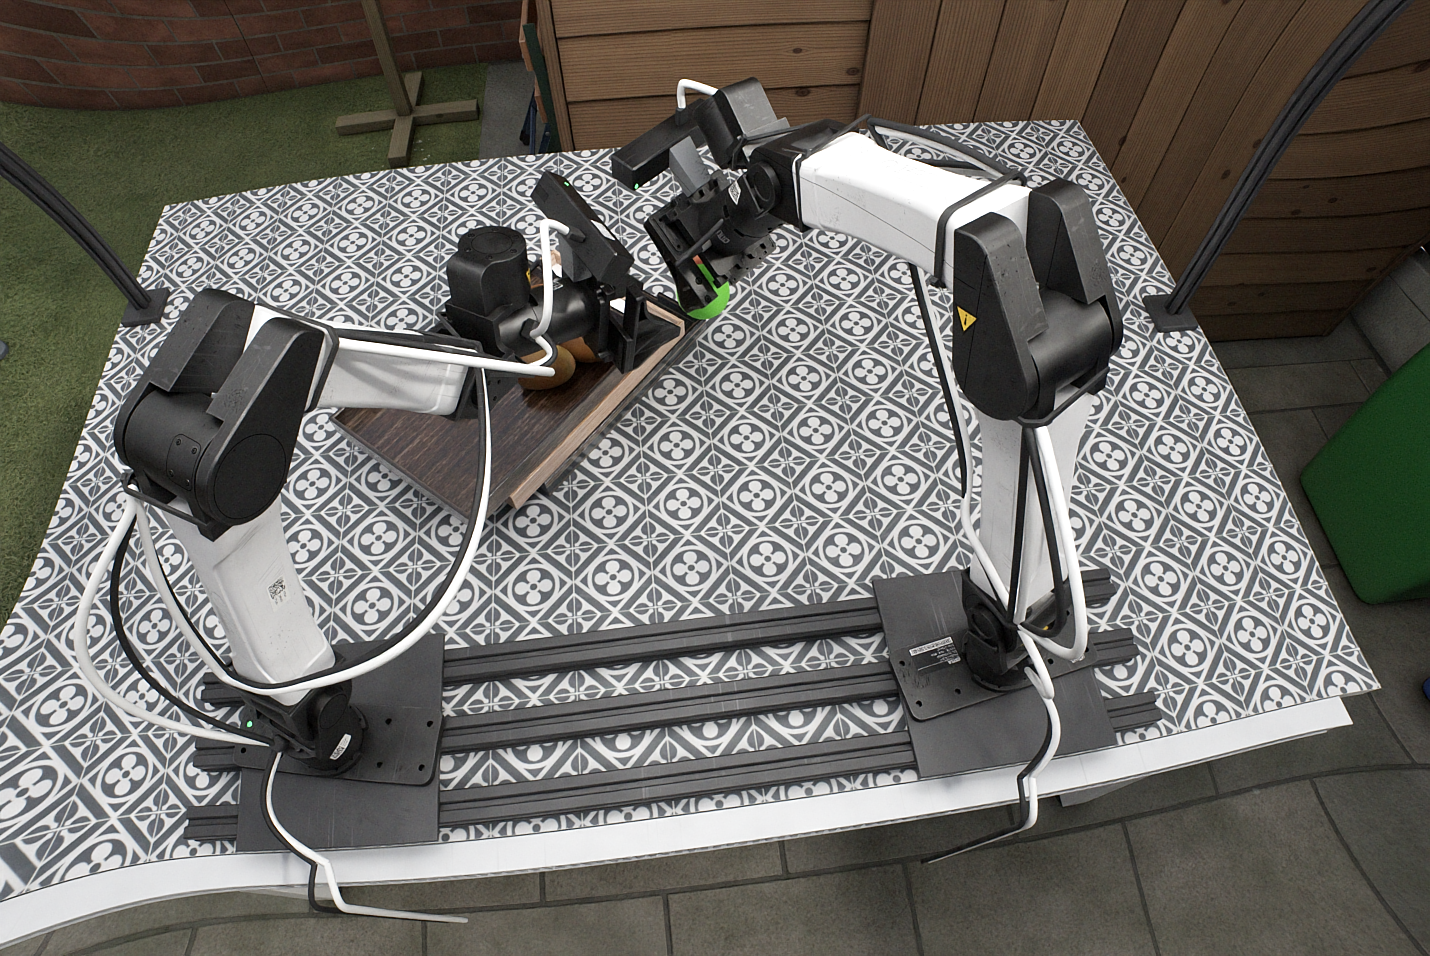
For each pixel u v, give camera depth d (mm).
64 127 2588
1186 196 1593
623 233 1121
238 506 446
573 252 691
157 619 815
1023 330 460
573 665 778
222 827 680
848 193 558
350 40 2580
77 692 771
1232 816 1472
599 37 1207
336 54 2615
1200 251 950
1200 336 1034
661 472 918
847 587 845
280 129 2571
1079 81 1333
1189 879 1413
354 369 530
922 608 795
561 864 707
